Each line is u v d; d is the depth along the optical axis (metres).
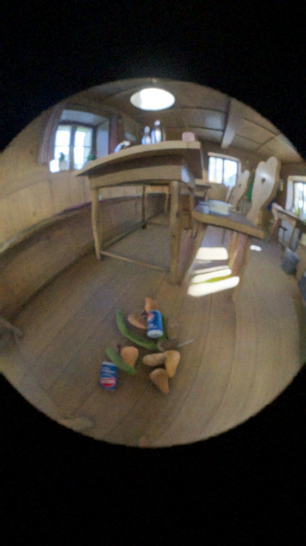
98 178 0.546
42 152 0.323
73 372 0.255
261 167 0.258
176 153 0.325
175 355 0.325
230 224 0.381
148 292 0.669
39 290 0.597
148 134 0.385
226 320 0.475
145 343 0.389
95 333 0.444
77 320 0.487
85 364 0.306
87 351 0.361
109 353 0.347
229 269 0.824
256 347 0.292
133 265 0.889
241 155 1.438
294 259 0.542
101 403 0.162
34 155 0.284
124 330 0.406
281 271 0.737
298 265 0.556
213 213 0.454
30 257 0.488
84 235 0.920
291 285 0.535
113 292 0.666
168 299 0.624
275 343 0.242
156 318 0.454
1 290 0.253
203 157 2.064
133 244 1.186
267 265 0.846
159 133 0.318
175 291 0.671
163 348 0.336
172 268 0.651
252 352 0.280
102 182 0.555
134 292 0.669
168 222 1.869
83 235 0.909
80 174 0.515
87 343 0.394
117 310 0.547
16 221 0.458
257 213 0.369
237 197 0.728
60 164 0.666
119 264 0.901
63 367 0.257
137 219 1.685
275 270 0.764
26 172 0.329
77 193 0.996
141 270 0.838
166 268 0.680
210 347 0.375
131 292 0.669
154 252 1.046
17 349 0.144
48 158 0.443
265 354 0.229
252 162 1.373
